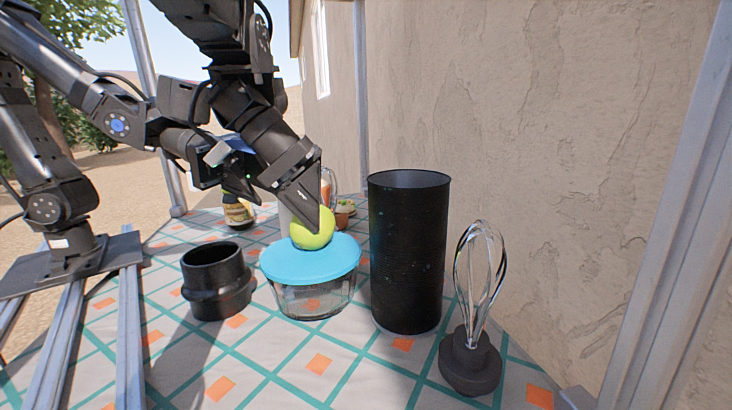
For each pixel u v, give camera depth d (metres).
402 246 0.314
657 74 0.262
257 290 0.459
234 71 0.332
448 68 0.602
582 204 0.347
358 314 0.400
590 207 0.337
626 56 0.285
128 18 0.664
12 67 0.434
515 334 0.488
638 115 0.280
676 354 0.171
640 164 0.283
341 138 2.044
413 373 0.308
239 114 0.336
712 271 0.153
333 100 2.223
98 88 0.415
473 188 0.561
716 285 0.162
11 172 5.722
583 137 0.337
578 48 0.331
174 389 0.296
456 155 0.608
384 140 1.080
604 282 0.331
